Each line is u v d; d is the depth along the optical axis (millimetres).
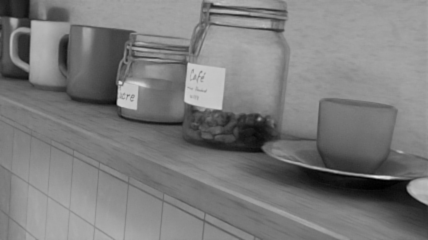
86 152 616
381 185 474
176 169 496
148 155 533
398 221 405
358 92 649
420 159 532
